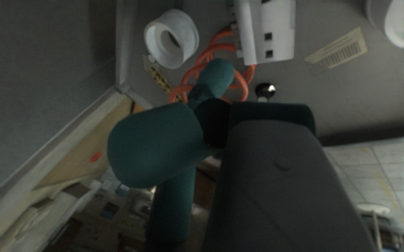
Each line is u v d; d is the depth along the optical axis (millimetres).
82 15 253
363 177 1314
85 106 376
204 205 3572
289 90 204
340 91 174
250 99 249
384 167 1101
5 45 179
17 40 188
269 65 188
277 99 225
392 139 170
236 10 77
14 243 457
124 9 188
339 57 148
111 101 540
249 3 72
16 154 281
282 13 70
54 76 291
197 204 3448
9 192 318
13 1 157
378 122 183
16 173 277
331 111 201
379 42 124
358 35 127
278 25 75
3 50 181
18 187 342
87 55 338
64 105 351
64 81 328
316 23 134
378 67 138
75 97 368
